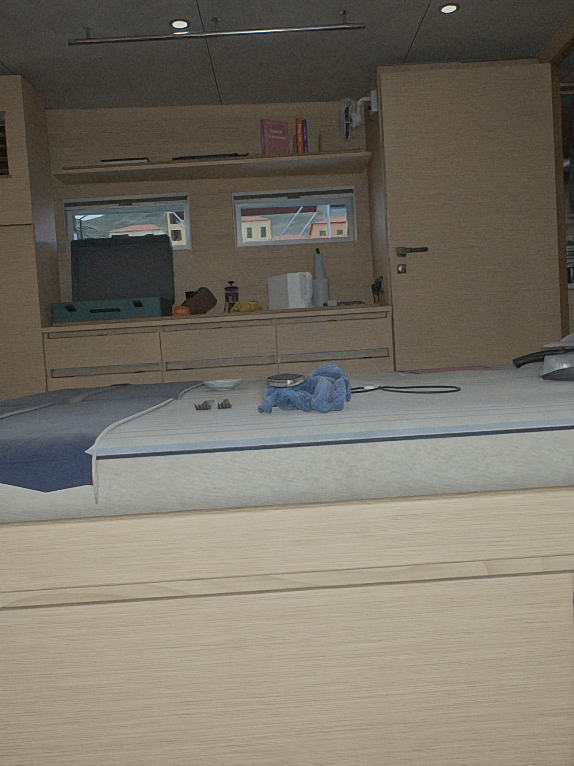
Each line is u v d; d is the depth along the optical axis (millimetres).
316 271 3629
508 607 843
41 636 837
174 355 3322
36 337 3307
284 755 850
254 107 3915
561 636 846
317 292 3613
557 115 3313
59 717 843
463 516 836
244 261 3943
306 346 3328
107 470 886
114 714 844
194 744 847
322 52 3280
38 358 3313
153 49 3133
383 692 847
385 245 3486
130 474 886
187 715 845
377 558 837
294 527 834
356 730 849
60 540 831
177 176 3802
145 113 3857
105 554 832
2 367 3313
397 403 1118
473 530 837
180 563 834
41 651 838
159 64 3300
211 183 3905
